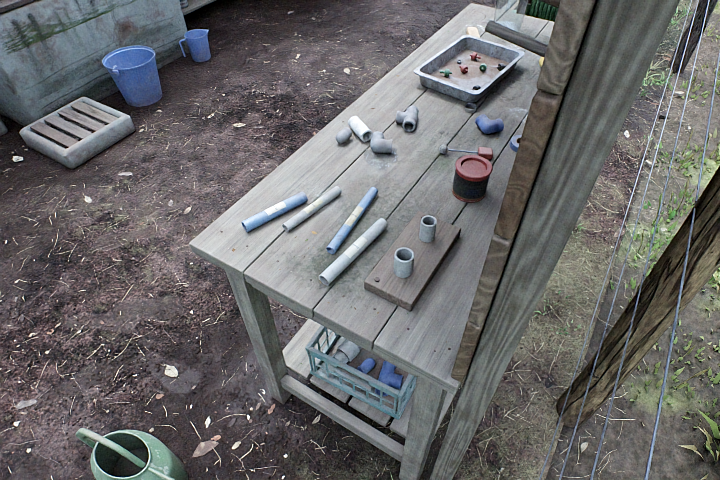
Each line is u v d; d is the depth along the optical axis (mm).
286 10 3746
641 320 1048
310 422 1491
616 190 2260
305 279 884
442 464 1057
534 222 472
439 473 1107
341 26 3531
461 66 1421
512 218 465
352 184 1071
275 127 2614
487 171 988
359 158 1137
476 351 683
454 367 716
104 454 1331
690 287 932
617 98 353
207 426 1481
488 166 1000
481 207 1020
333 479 1375
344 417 1345
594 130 378
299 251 932
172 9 2987
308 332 1513
